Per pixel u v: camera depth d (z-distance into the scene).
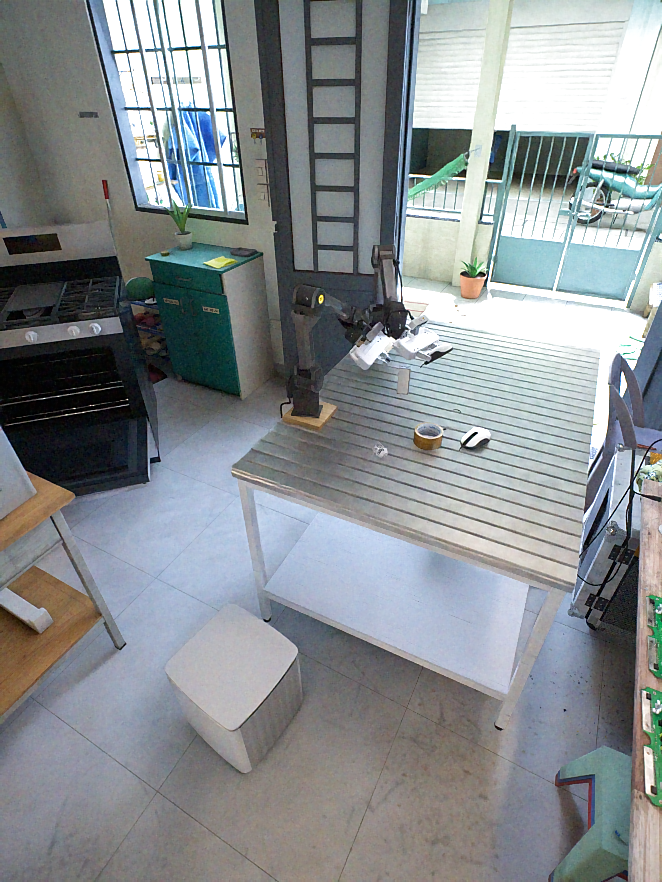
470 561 1.258
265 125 2.404
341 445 1.575
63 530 1.494
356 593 1.817
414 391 1.842
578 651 1.862
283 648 1.538
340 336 3.013
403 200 2.548
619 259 4.442
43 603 1.784
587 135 4.067
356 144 2.375
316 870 1.354
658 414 2.344
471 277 4.799
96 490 2.147
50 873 1.356
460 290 5.053
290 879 1.340
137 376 2.498
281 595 1.813
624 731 1.632
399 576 1.876
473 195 4.605
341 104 2.307
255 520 1.638
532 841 1.400
